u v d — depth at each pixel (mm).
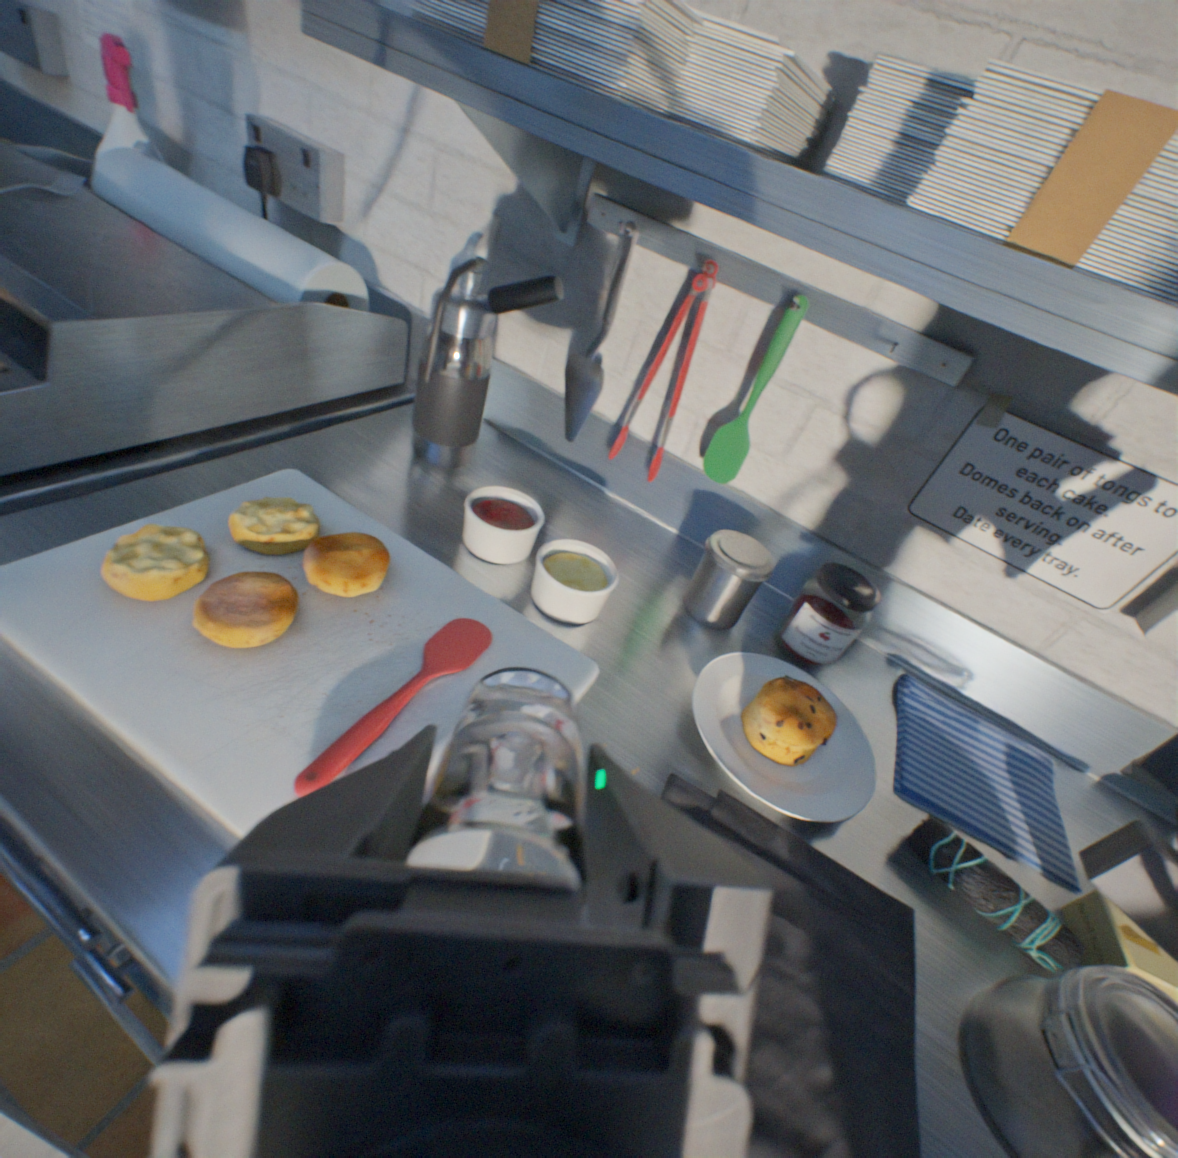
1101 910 461
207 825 358
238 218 743
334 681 445
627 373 733
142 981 844
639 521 772
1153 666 584
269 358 652
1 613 411
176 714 392
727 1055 90
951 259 326
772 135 459
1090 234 330
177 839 348
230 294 617
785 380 642
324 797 118
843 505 668
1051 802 582
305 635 469
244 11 791
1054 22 444
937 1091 365
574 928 89
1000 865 512
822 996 382
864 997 389
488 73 409
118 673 402
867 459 634
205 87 880
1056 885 513
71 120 1043
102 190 799
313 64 772
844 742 550
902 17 482
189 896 329
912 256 334
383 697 447
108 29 924
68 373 505
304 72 784
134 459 584
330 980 82
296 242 730
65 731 376
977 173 345
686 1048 83
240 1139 76
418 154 750
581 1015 87
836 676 645
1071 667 620
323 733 411
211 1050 77
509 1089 80
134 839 342
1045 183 330
